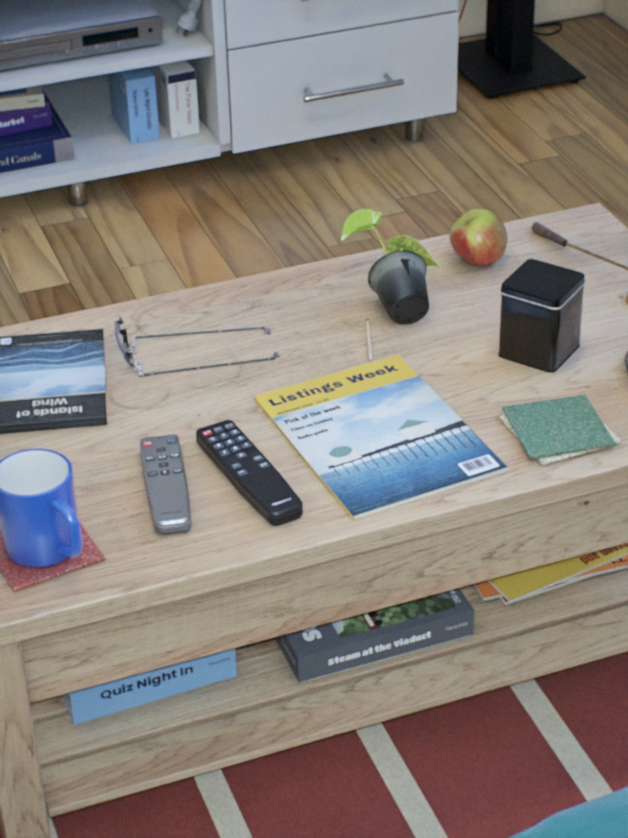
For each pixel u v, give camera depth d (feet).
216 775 7.044
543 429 6.520
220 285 7.492
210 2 10.462
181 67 10.902
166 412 6.729
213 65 10.701
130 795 6.967
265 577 6.056
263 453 6.499
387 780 7.001
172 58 10.554
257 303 7.365
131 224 10.813
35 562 5.939
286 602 6.264
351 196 11.044
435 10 10.975
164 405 6.768
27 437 6.616
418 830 6.786
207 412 6.723
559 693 7.378
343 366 6.961
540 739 7.164
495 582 7.303
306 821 6.836
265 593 6.206
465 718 7.271
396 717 7.285
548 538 6.562
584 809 4.564
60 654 6.021
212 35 10.577
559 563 7.393
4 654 5.891
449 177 11.222
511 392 6.786
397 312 7.144
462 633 7.056
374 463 6.410
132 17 10.505
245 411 6.723
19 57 10.332
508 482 6.321
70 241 10.657
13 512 5.820
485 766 7.050
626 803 4.539
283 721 6.729
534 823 6.801
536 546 6.562
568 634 7.092
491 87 12.185
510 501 6.275
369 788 6.968
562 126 11.782
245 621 6.243
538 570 7.359
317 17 10.713
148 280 10.258
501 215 10.798
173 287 10.186
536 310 6.770
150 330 7.212
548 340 6.809
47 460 5.999
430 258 7.401
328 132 11.167
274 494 6.195
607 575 7.384
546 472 6.364
